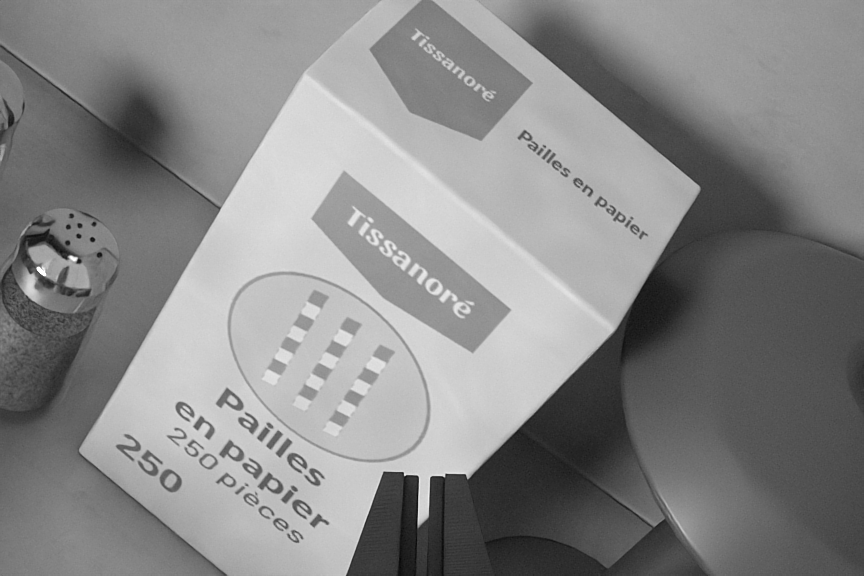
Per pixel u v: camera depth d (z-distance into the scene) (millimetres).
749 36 545
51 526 586
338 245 481
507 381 479
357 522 549
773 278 502
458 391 491
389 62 466
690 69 562
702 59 557
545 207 462
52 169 669
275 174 477
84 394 621
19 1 674
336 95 451
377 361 500
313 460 542
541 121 480
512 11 577
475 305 468
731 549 457
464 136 464
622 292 458
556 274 450
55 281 543
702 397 470
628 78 574
